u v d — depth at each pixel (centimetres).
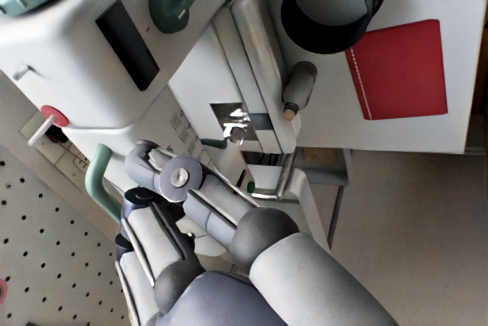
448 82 50.5
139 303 12.9
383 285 114.1
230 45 48.8
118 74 31.1
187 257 11.5
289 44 54.5
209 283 10.2
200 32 40.3
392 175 138.1
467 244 113.9
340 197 116.2
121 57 30.7
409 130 59.3
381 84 54.0
